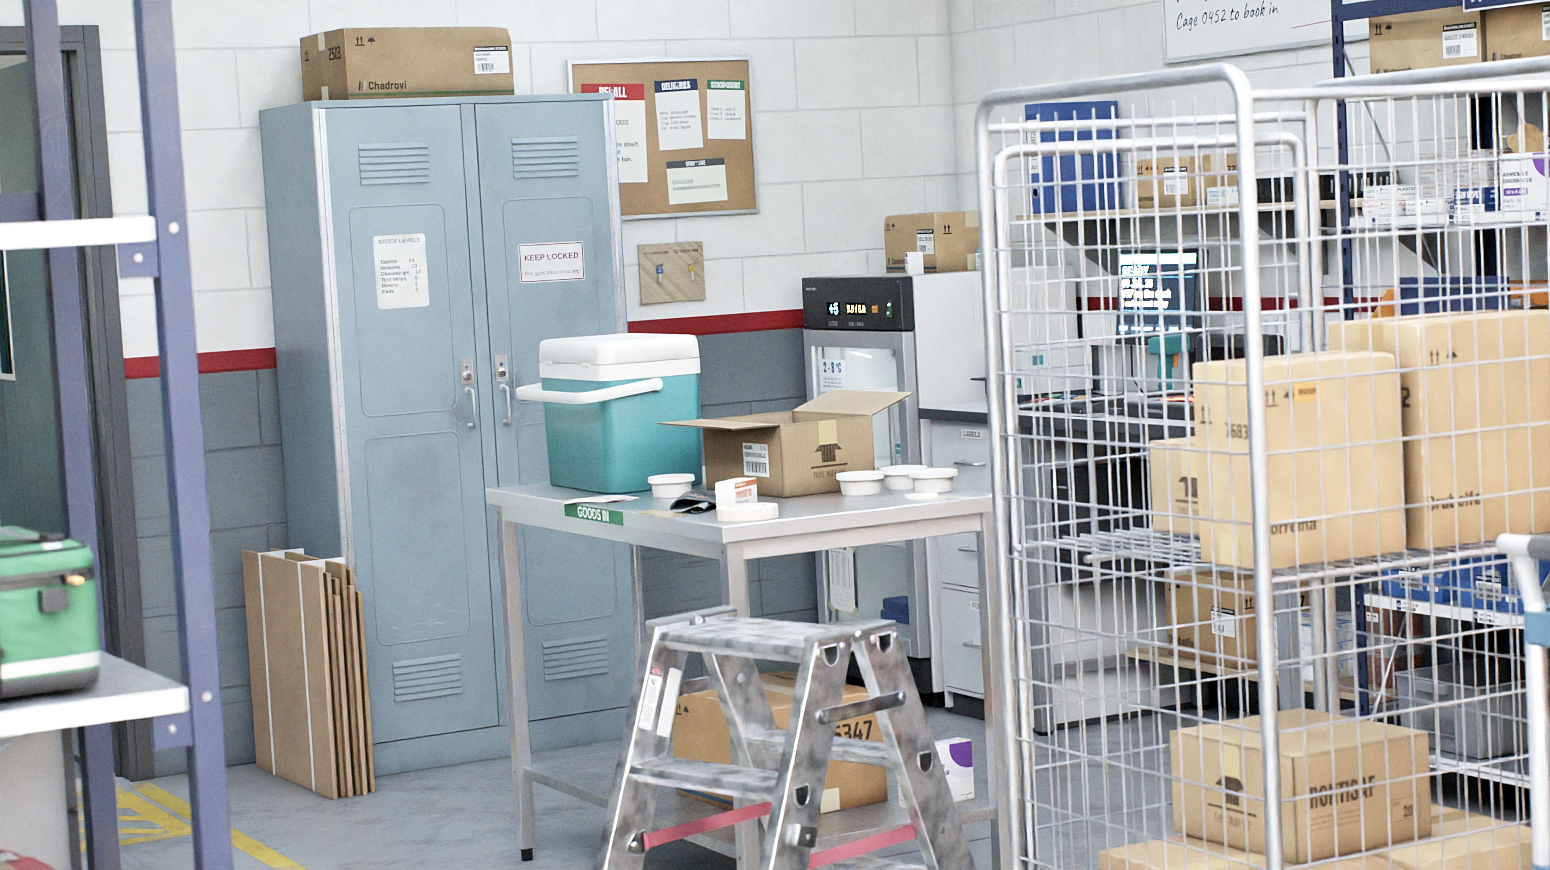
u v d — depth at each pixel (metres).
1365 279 7.230
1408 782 4.341
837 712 4.649
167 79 3.421
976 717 7.945
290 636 7.477
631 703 4.879
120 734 7.742
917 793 4.804
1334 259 7.331
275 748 7.660
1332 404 4.034
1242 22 7.562
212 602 3.476
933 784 4.834
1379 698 6.693
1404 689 6.563
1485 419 4.169
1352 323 4.215
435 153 7.581
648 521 5.670
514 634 6.425
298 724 7.481
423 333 7.586
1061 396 7.640
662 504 5.854
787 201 8.631
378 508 7.545
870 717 5.827
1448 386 4.129
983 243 4.462
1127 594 7.800
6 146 8.108
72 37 7.527
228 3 7.744
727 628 4.888
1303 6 7.334
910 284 8.024
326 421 7.514
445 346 7.619
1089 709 7.753
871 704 4.709
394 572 7.575
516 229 7.706
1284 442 3.996
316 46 7.678
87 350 7.670
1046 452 7.647
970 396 8.135
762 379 8.614
